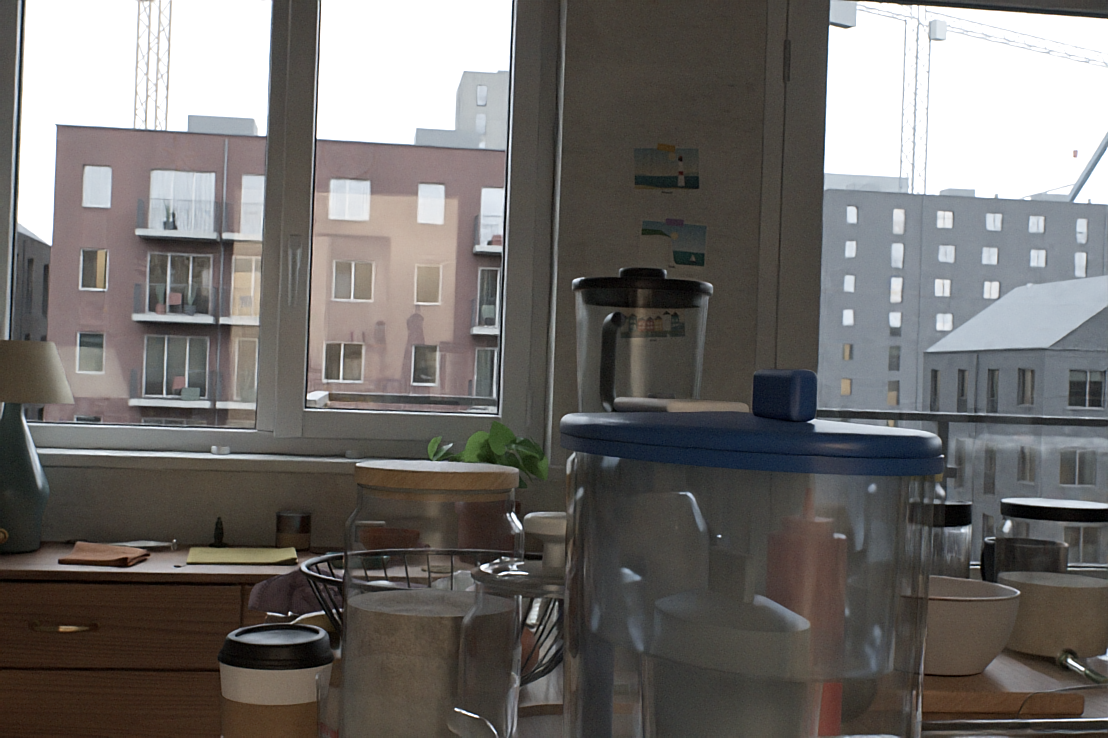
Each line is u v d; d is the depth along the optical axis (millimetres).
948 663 1230
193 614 2540
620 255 3110
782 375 472
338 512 3028
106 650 2520
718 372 3138
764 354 3154
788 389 467
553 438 3089
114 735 2521
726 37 3143
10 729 2498
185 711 2538
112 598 2522
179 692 2536
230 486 2999
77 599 2514
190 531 2988
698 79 3134
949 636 1217
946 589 1350
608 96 3108
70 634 2512
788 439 425
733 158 3144
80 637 2514
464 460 2961
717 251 3139
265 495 3008
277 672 806
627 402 563
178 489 2985
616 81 3110
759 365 3153
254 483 3005
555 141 3195
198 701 2541
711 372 3136
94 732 2517
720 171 3140
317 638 828
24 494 2705
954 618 1213
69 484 2956
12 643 2499
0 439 2725
